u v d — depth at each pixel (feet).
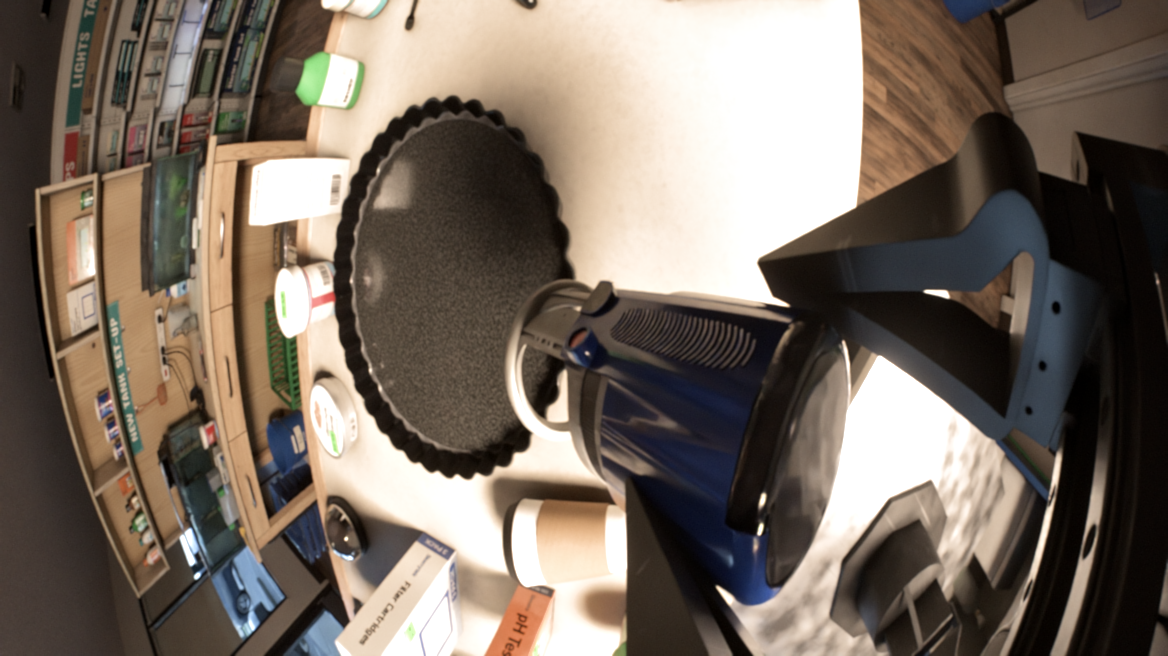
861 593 0.992
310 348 1.308
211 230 2.147
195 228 1.928
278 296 0.958
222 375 2.717
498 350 1.016
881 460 0.925
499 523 1.176
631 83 0.763
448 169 0.931
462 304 1.014
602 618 1.165
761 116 0.695
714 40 0.674
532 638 0.995
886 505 0.934
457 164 0.921
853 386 0.958
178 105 2.405
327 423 1.220
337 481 1.450
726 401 0.198
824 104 0.627
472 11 0.799
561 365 0.917
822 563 1.072
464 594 1.341
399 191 0.990
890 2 1.785
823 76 0.605
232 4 2.420
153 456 1.972
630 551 0.210
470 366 1.054
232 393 2.930
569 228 0.892
